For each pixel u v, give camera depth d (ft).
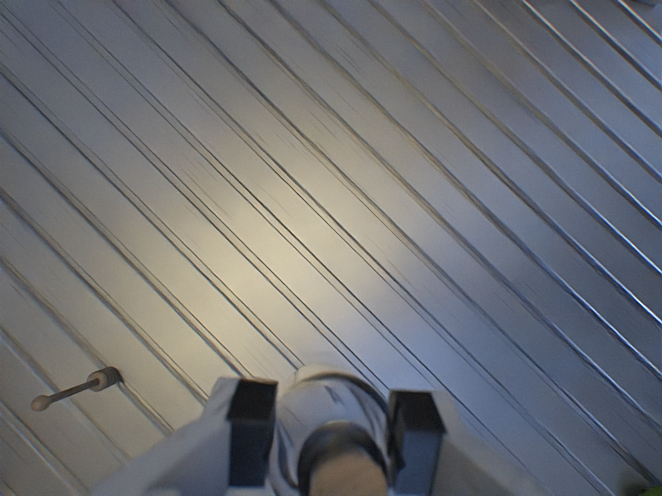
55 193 1.407
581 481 1.423
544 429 1.467
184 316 1.410
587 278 1.518
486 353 1.453
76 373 1.340
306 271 1.440
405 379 1.419
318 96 1.531
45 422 1.315
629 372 1.485
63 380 1.334
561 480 1.418
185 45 1.510
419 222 1.495
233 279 1.416
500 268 1.497
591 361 1.483
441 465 0.272
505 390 1.466
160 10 1.519
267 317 1.409
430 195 1.511
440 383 1.466
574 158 1.575
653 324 1.556
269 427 0.265
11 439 1.302
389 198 1.498
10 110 1.431
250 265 1.427
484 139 1.556
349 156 1.506
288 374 1.391
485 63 1.619
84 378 1.340
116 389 1.343
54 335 1.349
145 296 1.387
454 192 1.520
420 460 0.277
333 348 1.413
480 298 1.477
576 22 1.649
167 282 1.398
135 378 1.351
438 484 0.276
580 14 1.675
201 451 0.240
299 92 1.522
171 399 1.352
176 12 1.565
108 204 1.416
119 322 1.370
